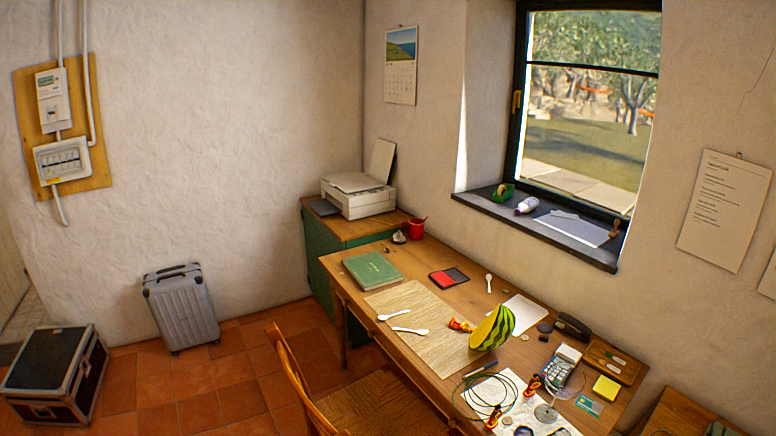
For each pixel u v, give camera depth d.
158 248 1.641
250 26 1.552
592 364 0.836
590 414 0.677
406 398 1.077
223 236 1.861
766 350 0.454
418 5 1.459
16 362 0.935
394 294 1.236
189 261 1.777
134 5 1.160
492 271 1.406
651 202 0.777
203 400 1.395
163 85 1.404
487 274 1.350
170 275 1.558
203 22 1.403
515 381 0.826
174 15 1.302
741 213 0.534
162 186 1.564
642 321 0.828
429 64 1.495
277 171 1.934
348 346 1.903
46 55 0.962
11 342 1.274
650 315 0.803
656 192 0.758
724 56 0.500
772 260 0.457
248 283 2.051
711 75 0.547
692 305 0.678
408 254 1.530
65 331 1.279
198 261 1.811
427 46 1.477
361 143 2.202
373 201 1.784
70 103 1.117
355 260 1.428
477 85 1.397
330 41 1.835
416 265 1.440
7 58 0.818
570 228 1.182
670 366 0.732
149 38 1.273
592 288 0.991
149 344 1.689
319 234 1.854
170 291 1.521
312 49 1.795
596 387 0.750
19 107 0.936
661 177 0.738
